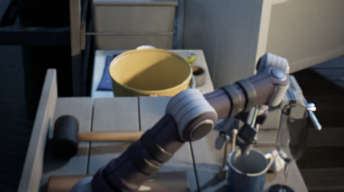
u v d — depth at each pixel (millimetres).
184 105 697
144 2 2339
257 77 764
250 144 922
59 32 3685
